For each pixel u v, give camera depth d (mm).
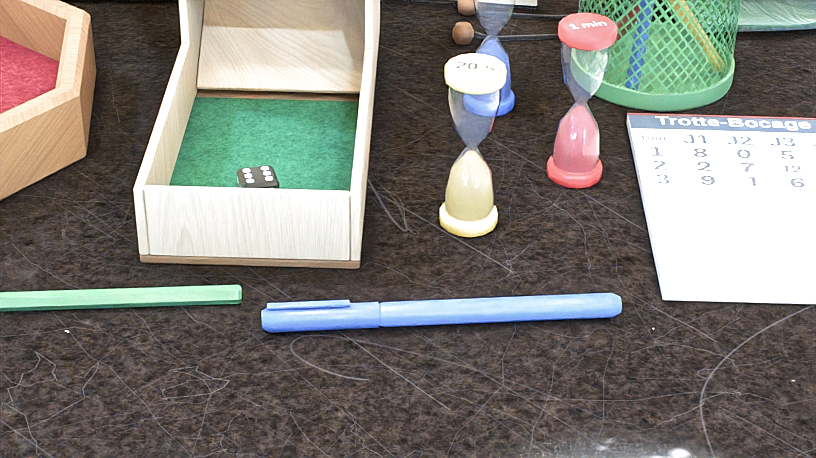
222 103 715
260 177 632
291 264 610
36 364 555
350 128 698
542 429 531
